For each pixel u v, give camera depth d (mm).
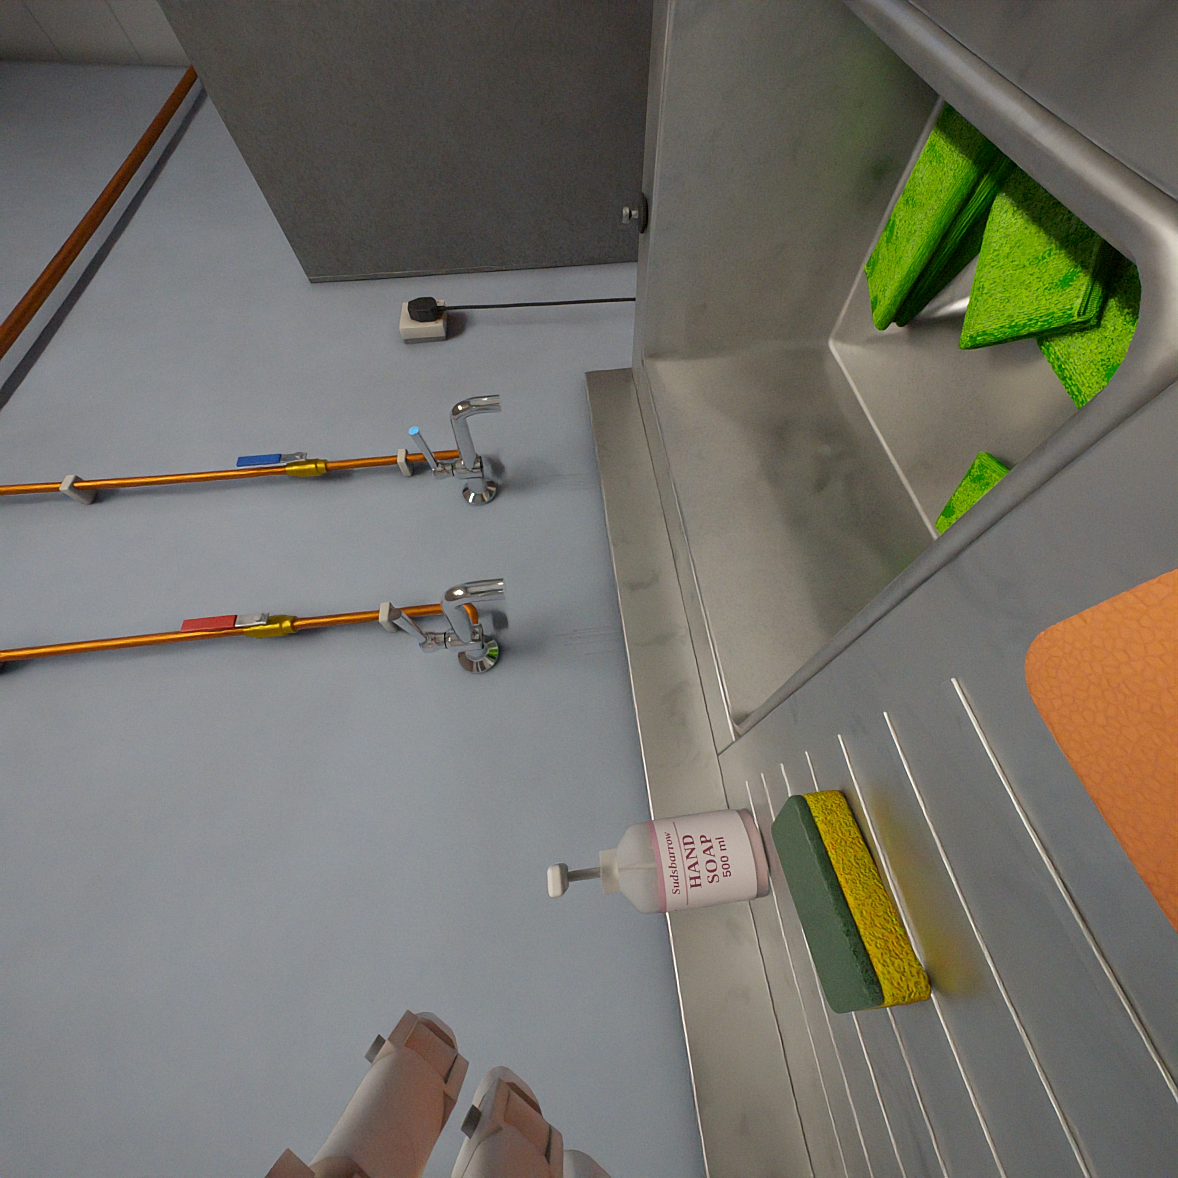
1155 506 127
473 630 597
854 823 283
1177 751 126
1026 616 164
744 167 598
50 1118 463
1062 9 142
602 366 968
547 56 848
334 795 586
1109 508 137
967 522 185
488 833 566
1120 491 134
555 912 529
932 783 218
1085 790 153
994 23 161
